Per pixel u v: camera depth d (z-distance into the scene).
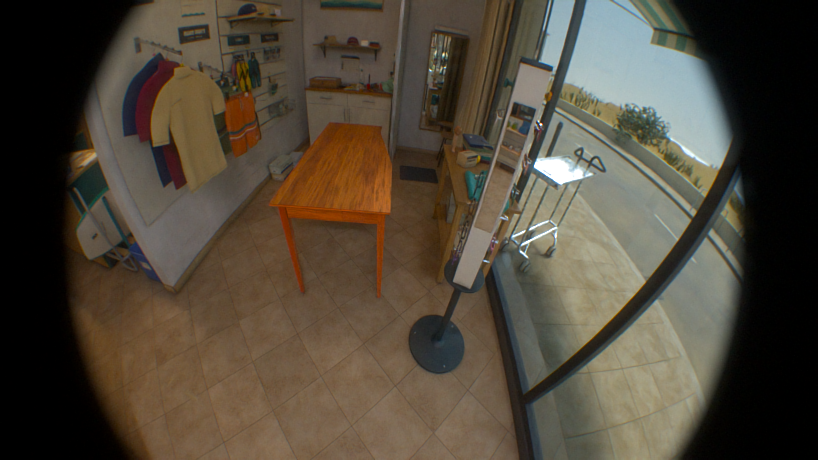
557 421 1.200
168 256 1.387
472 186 1.529
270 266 1.837
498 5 1.745
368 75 3.228
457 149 2.094
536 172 1.619
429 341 1.520
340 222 2.352
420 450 1.080
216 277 1.668
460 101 3.380
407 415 1.206
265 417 1.077
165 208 1.312
